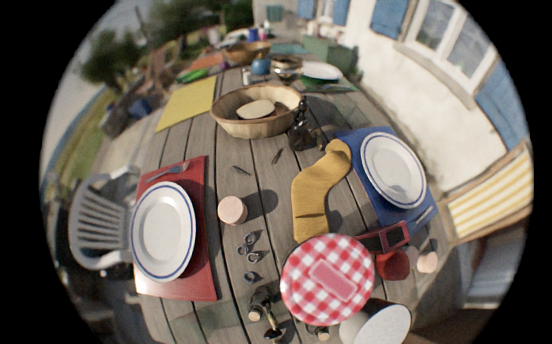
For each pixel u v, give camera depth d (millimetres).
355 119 438
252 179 326
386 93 1656
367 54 1612
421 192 293
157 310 162
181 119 422
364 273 115
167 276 193
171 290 193
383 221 280
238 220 252
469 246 766
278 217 290
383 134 377
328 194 315
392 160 353
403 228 187
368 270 117
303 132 305
